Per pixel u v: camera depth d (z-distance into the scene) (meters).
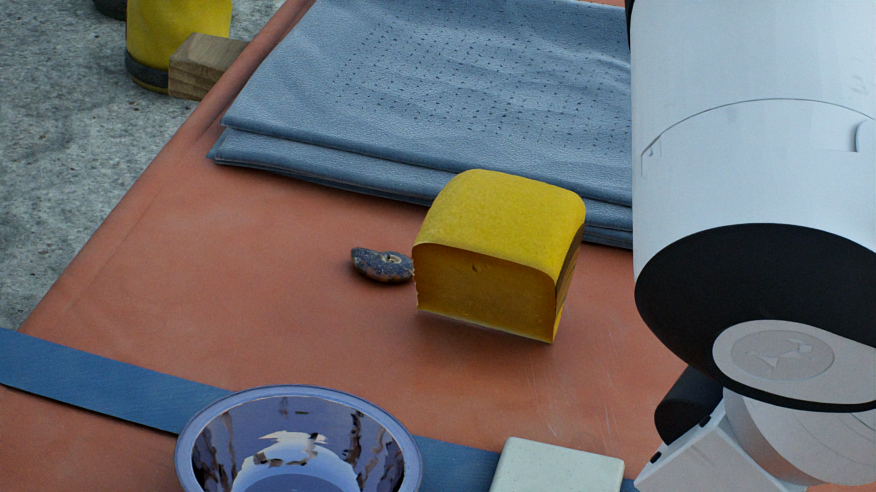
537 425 0.964
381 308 1.047
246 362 0.975
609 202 1.165
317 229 1.116
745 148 0.507
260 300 1.033
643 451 0.955
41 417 0.897
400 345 1.014
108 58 2.454
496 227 0.968
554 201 0.997
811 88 0.519
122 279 1.026
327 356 0.993
